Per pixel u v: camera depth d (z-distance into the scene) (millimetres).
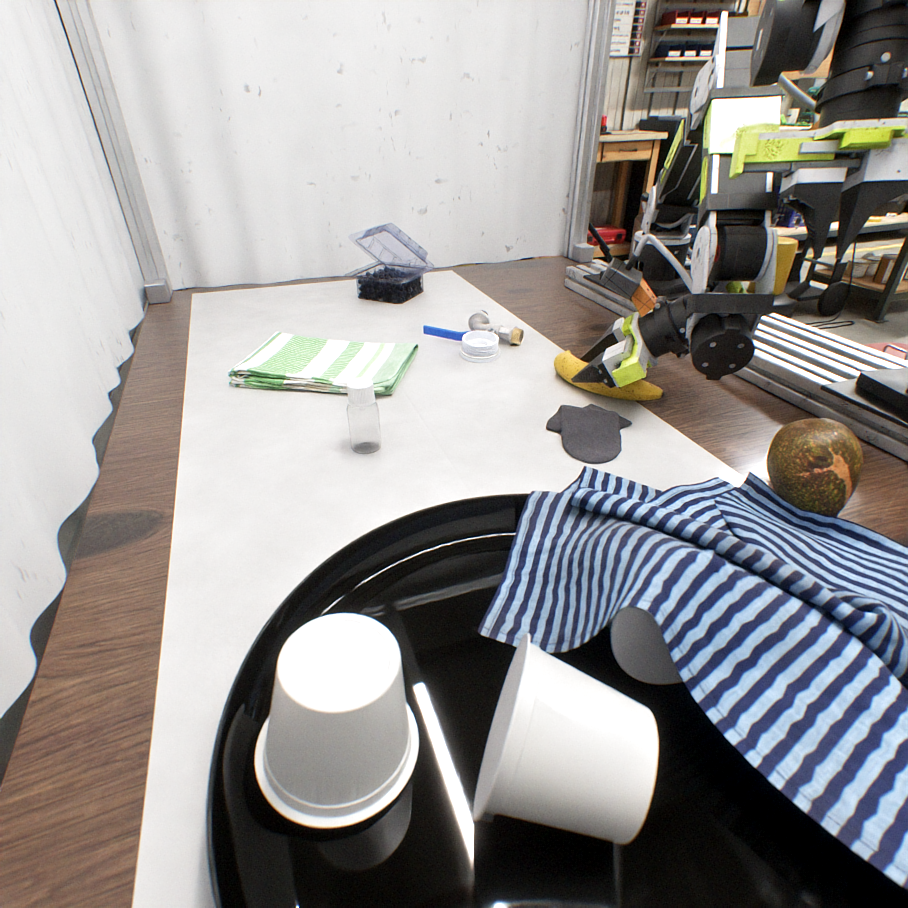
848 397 659
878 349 1983
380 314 1064
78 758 354
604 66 1221
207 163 1113
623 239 4618
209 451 652
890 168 502
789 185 530
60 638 431
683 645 333
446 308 1094
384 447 658
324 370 816
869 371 681
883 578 464
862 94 489
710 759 344
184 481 602
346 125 1150
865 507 561
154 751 356
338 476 608
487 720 364
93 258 809
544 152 1323
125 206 1059
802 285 3387
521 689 278
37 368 521
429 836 308
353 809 311
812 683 337
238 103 1076
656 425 699
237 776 323
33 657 411
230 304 1115
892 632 368
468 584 464
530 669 292
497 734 312
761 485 555
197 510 559
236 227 1182
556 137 1315
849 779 304
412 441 670
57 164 743
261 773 326
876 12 478
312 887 290
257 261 1218
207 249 1180
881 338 3176
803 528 525
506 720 292
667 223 988
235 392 783
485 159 1278
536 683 287
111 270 942
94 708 382
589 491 481
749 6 4353
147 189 1099
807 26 487
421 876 293
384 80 1139
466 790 328
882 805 294
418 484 595
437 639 417
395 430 692
